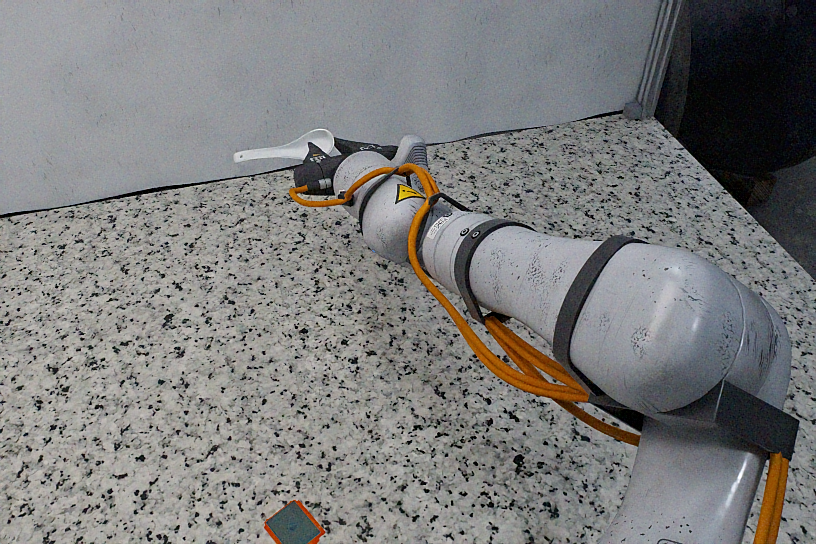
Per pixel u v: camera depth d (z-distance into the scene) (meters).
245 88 1.245
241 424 0.966
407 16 1.245
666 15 1.351
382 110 1.357
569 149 1.425
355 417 0.973
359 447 0.939
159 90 1.209
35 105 1.164
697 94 2.854
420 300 1.129
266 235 1.243
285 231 1.250
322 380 1.018
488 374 1.024
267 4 1.159
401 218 0.625
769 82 2.477
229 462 0.924
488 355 0.539
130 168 1.298
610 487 0.896
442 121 1.409
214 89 1.231
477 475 0.909
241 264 1.191
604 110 1.515
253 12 1.161
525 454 0.930
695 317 0.344
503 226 0.530
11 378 1.023
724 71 2.428
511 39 1.332
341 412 0.979
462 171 1.374
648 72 1.448
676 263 0.364
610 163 1.390
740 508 0.369
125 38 1.137
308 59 1.251
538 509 0.876
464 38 1.297
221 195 1.324
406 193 0.638
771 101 2.487
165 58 1.173
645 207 1.293
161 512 0.875
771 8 2.337
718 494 0.373
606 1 1.328
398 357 1.047
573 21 1.332
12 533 0.857
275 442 0.945
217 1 1.130
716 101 2.756
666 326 0.349
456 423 0.965
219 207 1.299
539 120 1.473
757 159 2.613
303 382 1.016
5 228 1.260
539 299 0.435
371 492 0.893
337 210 1.291
